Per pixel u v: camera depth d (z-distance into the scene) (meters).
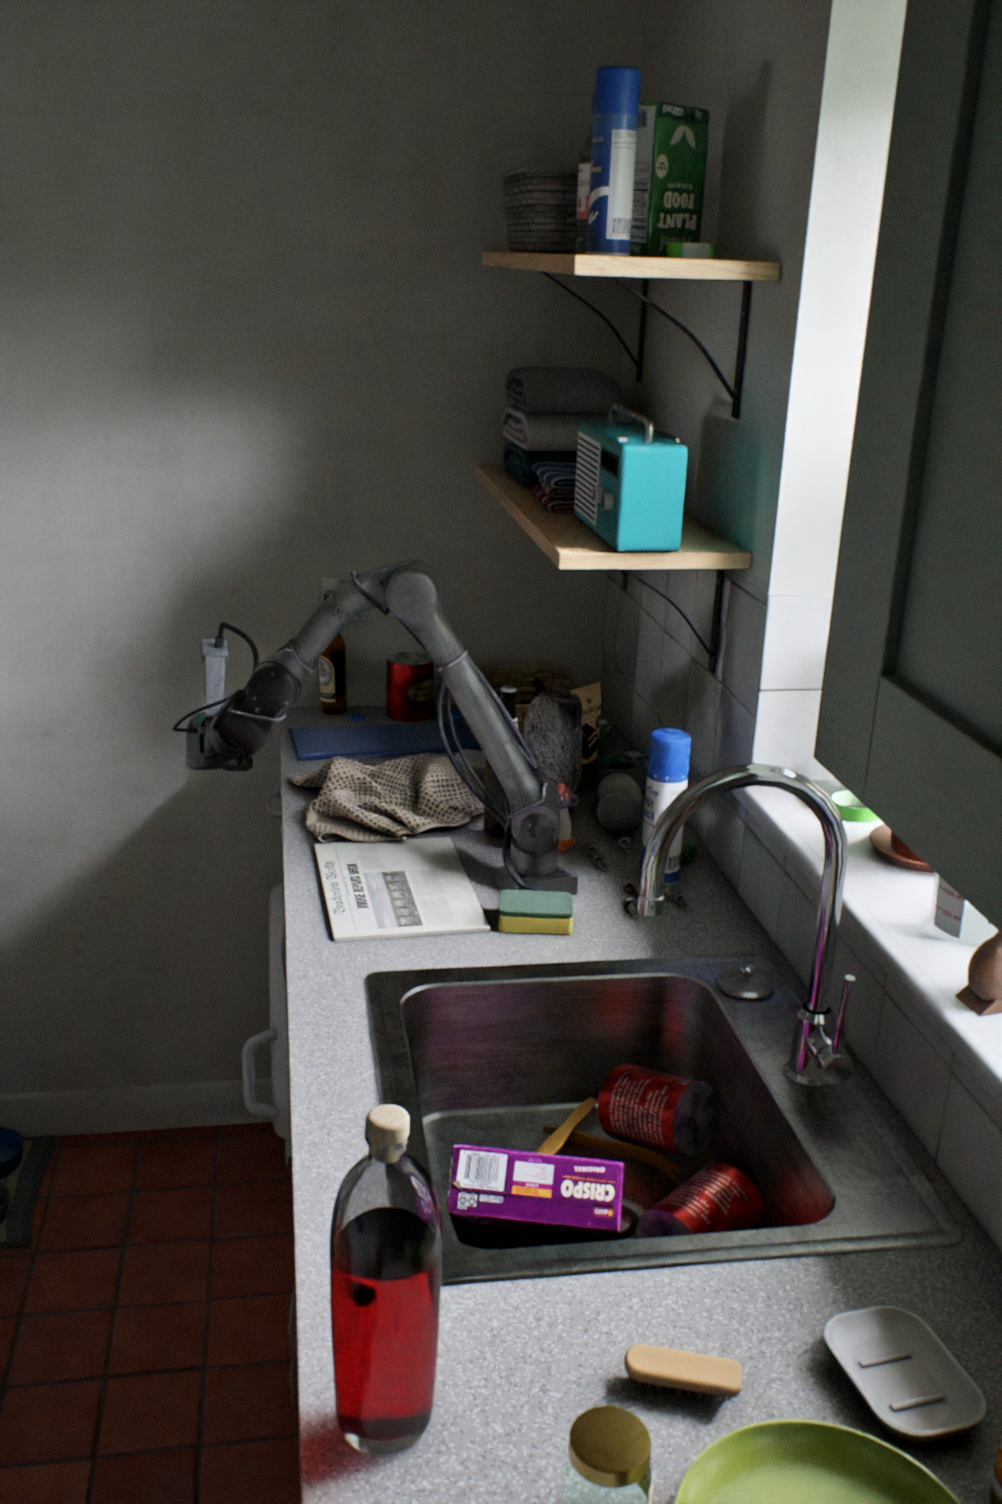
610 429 1.888
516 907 1.766
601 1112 1.613
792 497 1.725
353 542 2.513
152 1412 2.170
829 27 1.547
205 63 2.213
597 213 1.729
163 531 2.454
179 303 2.329
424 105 2.284
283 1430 2.146
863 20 1.548
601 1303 1.151
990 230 0.588
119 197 2.260
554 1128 1.638
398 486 2.491
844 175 1.602
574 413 2.245
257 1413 2.175
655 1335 1.119
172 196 2.271
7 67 2.173
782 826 1.706
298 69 2.237
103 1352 2.282
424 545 2.535
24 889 2.644
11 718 2.526
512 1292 1.159
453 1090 1.677
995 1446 1.028
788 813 1.746
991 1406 1.064
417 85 2.272
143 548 2.458
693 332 2.057
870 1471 0.988
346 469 2.466
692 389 2.067
